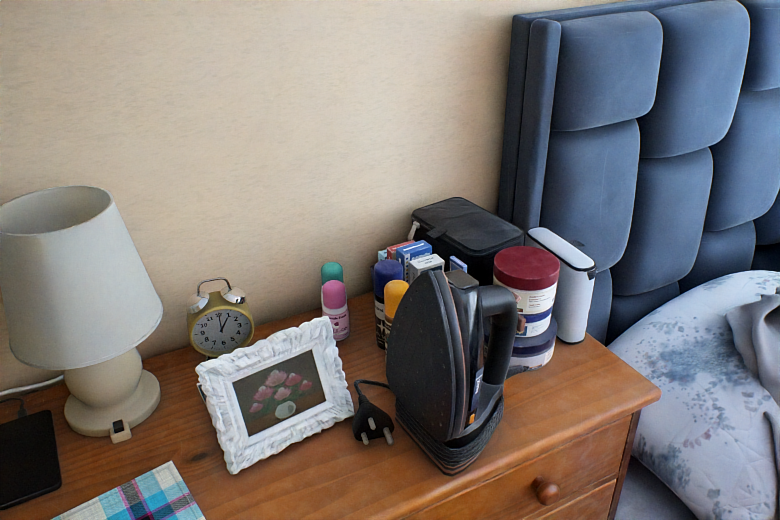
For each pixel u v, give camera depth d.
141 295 0.821
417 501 0.780
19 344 0.779
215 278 0.942
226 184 0.977
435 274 0.723
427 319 0.737
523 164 1.126
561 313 1.019
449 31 1.035
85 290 0.753
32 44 0.780
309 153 1.018
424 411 0.789
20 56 0.780
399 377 0.826
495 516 0.910
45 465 0.827
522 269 0.928
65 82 0.815
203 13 0.853
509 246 1.020
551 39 1.000
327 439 0.867
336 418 0.879
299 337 0.849
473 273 1.007
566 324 1.016
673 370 1.205
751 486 1.036
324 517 0.760
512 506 0.919
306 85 0.965
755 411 1.085
